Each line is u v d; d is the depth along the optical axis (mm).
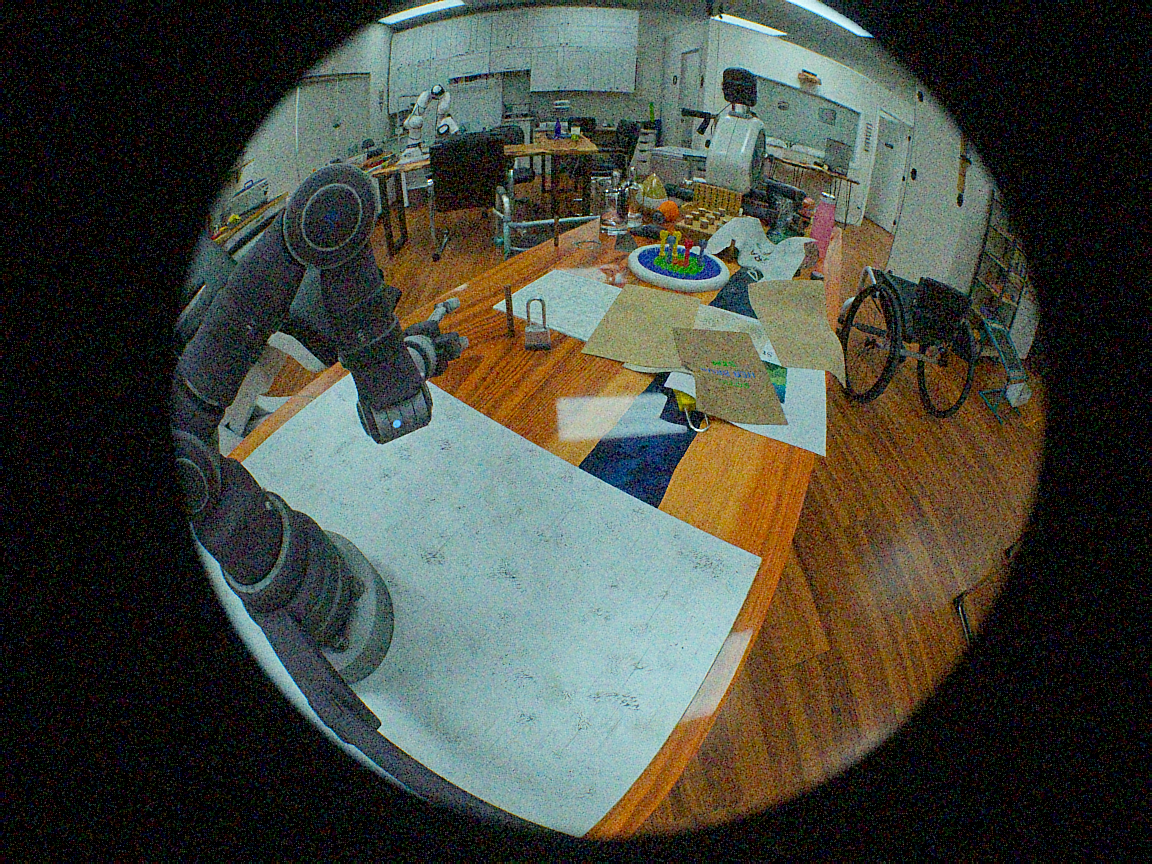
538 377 634
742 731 767
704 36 3276
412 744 221
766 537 435
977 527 1191
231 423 1200
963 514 1262
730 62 3416
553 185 2902
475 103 4297
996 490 1336
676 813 563
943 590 1003
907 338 1425
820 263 1137
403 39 3488
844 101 3661
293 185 2586
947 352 1515
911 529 1245
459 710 263
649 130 5104
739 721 794
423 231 3438
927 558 1130
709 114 1378
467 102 4258
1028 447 1566
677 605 364
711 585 381
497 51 4080
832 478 1461
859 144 4099
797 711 790
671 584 382
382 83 3801
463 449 502
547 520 434
